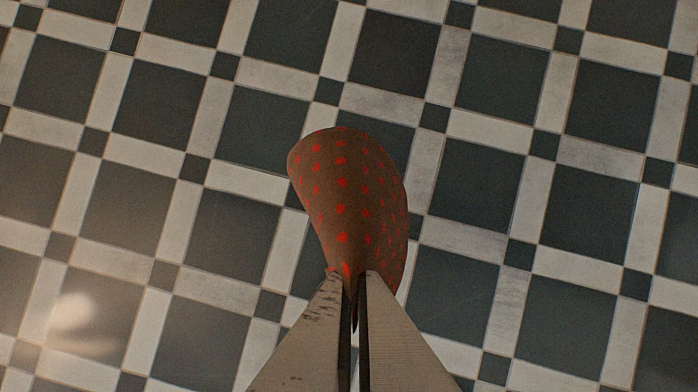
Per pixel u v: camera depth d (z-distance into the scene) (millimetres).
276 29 398
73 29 406
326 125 388
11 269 386
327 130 124
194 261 380
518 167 377
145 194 388
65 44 404
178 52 399
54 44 405
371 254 97
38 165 394
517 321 365
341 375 68
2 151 397
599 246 368
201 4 403
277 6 400
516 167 378
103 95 398
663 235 367
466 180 378
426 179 380
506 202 375
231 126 391
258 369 369
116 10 406
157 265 381
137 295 379
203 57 398
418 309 369
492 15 392
